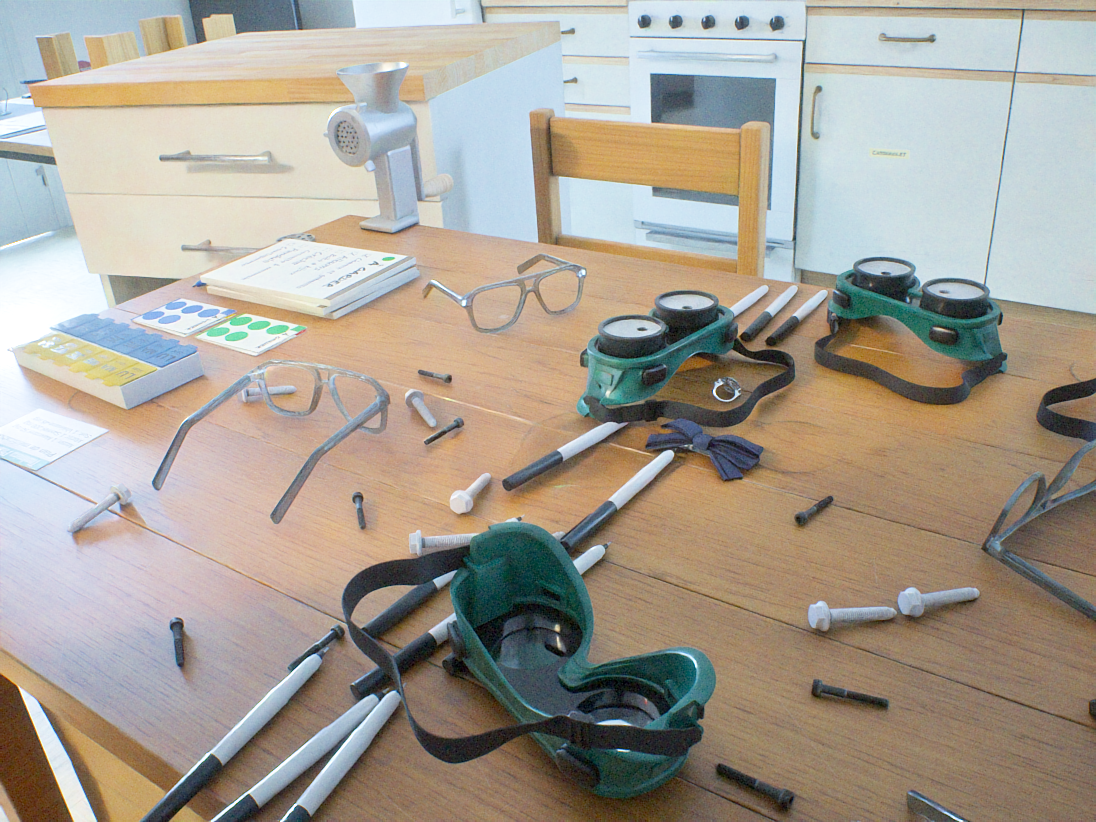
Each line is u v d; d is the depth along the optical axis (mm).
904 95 2511
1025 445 724
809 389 827
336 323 1031
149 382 888
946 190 2554
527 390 860
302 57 1670
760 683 524
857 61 2542
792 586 596
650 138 1361
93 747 1010
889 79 2515
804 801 454
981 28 2339
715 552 632
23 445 826
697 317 822
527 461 750
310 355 960
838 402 803
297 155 1533
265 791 468
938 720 492
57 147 1682
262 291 1080
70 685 556
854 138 2634
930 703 503
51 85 1608
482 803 465
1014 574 591
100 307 3317
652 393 781
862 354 882
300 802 459
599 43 2951
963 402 789
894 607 572
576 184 3223
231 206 1621
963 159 2495
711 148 1315
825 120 2659
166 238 1699
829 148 2686
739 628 565
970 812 441
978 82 2396
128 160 1646
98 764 1033
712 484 705
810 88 2644
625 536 654
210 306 1095
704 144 1318
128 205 1692
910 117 2526
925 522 646
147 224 1698
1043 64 2295
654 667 492
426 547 647
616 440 771
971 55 2378
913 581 592
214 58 1756
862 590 588
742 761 478
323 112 1483
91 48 2065
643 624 574
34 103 1638
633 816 453
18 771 1029
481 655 509
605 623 577
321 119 1489
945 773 462
